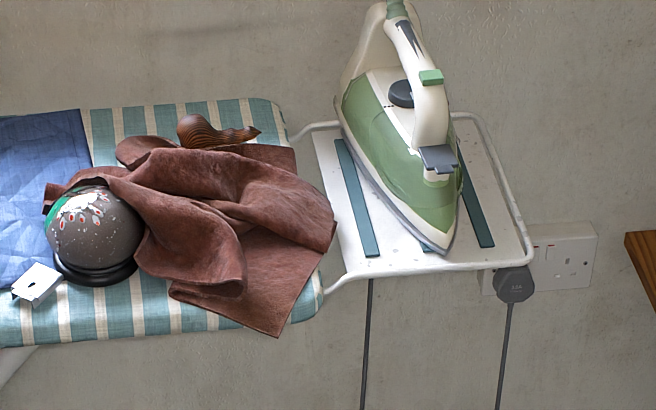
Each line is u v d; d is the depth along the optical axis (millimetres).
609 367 2256
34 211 1666
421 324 2159
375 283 2100
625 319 2196
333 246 2049
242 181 1668
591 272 2082
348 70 1764
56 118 1787
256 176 1669
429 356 2202
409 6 1720
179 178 1610
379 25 1710
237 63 1847
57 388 2164
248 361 2170
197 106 1810
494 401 2277
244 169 1667
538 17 1850
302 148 1939
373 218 1685
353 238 1660
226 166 1646
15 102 1849
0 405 2173
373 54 1734
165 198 1560
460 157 1756
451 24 1843
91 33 1798
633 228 2085
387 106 1690
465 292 2129
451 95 1911
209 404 2217
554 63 1896
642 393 2300
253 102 1815
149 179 1604
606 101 1942
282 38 1831
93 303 1562
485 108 1929
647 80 1928
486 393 2264
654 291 1997
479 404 2278
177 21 1800
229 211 1607
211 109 1806
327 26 1827
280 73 1862
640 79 1926
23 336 1548
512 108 1934
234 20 1808
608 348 2230
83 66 1826
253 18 1809
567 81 1916
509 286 2046
